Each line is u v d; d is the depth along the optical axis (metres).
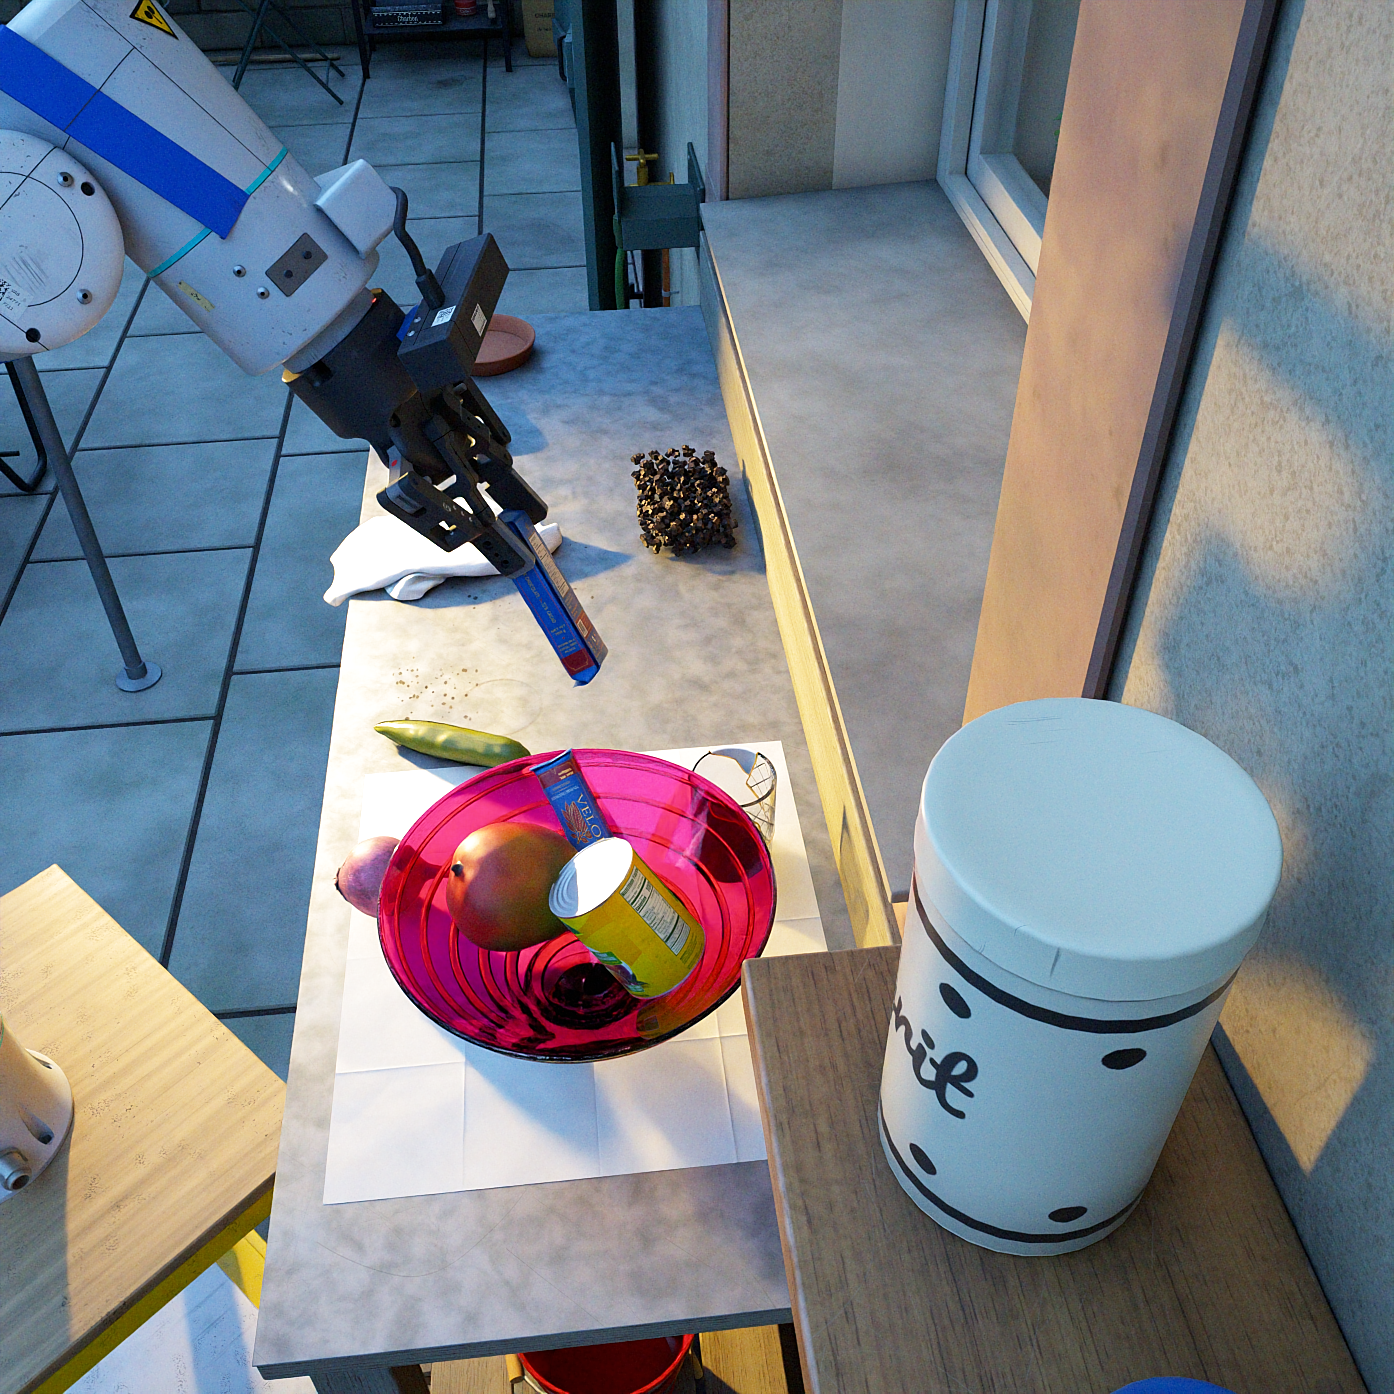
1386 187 0.380
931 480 1.302
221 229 0.664
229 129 0.662
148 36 0.636
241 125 0.669
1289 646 0.454
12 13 5.652
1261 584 0.470
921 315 1.549
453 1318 0.949
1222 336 0.483
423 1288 0.965
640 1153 1.043
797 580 1.384
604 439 1.815
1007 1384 0.438
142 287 4.123
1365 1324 0.437
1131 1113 0.410
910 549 1.223
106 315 3.982
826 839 1.282
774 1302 0.956
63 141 0.637
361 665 1.474
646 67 3.119
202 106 0.653
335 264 0.699
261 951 2.254
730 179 1.809
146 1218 1.093
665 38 2.580
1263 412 0.459
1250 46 0.431
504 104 5.301
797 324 1.551
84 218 0.633
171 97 0.642
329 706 2.702
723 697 1.431
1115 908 0.367
